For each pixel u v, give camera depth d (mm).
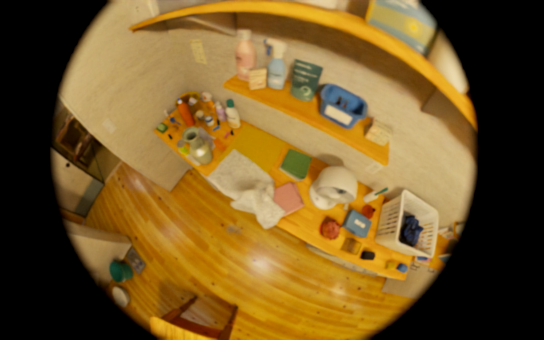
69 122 1484
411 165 542
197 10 282
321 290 1091
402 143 513
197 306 946
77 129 1955
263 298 1066
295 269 1243
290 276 1202
